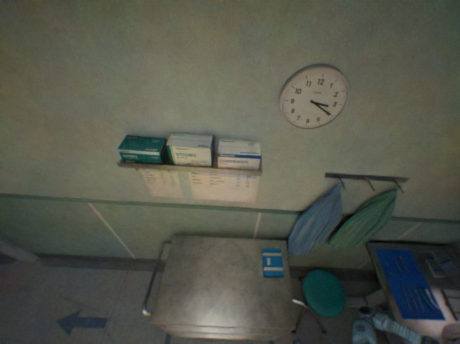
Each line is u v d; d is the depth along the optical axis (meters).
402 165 1.160
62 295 2.088
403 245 1.740
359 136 1.022
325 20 0.685
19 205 1.548
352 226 1.483
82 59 0.790
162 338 1.924
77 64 0.804
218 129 1.010
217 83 0.846
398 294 1.485
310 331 2.038
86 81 0.852
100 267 2.282
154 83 0.852
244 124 0.986
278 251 1.557
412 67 0.785
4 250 2.055
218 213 1.568
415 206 1.445
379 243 1.737
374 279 2.403
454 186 1.281
